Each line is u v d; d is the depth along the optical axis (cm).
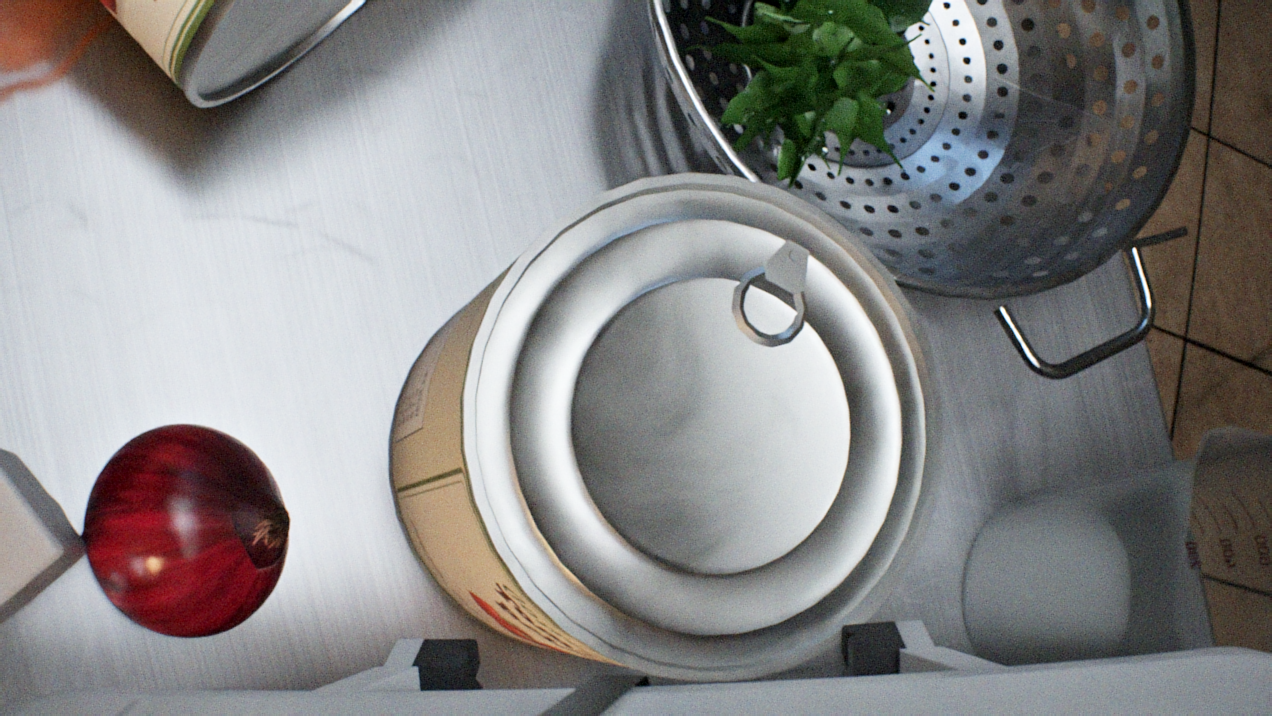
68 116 51.9
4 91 51.1
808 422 43.0
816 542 42.5
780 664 41.1
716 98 55.5
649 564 40.8
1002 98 60.1
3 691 48.0
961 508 61.3
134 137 52.6
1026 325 63.8
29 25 51.8
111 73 52.6
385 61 56.2
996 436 62.4
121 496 44.4
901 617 59.6
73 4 52.5
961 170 59.1
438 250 55.7
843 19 51.5
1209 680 18.6
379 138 55.6
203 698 19.9
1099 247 52.7
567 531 40.2
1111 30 58.1
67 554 41.7
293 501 52.5
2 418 49.5
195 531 44.2
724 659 41.1
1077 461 63.6
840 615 42.4
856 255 44.1
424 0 57.1
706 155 60.0
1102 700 18.3
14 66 51.4
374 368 54.3
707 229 42.9
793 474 42.6
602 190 58.3
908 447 43.9
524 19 58.3
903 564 42.8
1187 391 176.4
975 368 62.6
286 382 53.1
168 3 42.9
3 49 51.3
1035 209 57.0
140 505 44.1
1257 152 186.8
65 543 41.6
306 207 54.3
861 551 42.9
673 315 42.1
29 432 49.8
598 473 40.7
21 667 48.4
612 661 42.2
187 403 51.8
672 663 40.5
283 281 53.6
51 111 51.7
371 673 23.2
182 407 51.7
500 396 40.2
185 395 51.8
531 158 57.5
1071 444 63.6
